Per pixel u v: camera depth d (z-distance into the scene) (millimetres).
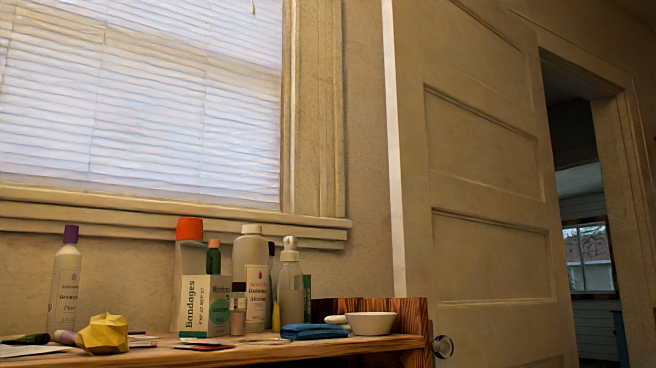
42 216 826
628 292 2258
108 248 900
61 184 888
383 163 1349
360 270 1225
